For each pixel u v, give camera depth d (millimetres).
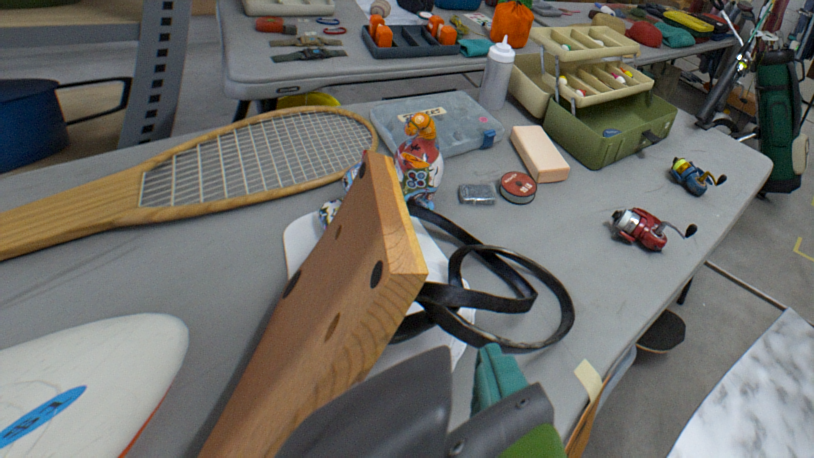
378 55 938
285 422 243
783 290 1466
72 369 307
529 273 522
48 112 688
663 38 2213
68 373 306
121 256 387
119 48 1492
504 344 338
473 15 1586
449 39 1151
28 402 297
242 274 379
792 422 422
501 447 86
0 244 382
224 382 323
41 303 362
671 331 1020
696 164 1050
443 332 354
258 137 532
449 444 90
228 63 669
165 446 303
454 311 334
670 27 2451
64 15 616
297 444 75
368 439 69
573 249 611
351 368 256
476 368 150
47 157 706
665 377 963
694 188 883
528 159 787
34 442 286
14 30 580
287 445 76
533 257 559
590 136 867
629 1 6310
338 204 455
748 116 3363
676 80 3254
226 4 857
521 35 1401
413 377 82
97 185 426
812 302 1417
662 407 887
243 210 432
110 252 390
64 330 328
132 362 310
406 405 74
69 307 359
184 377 325
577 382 380
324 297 301
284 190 454
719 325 1209
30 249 387
